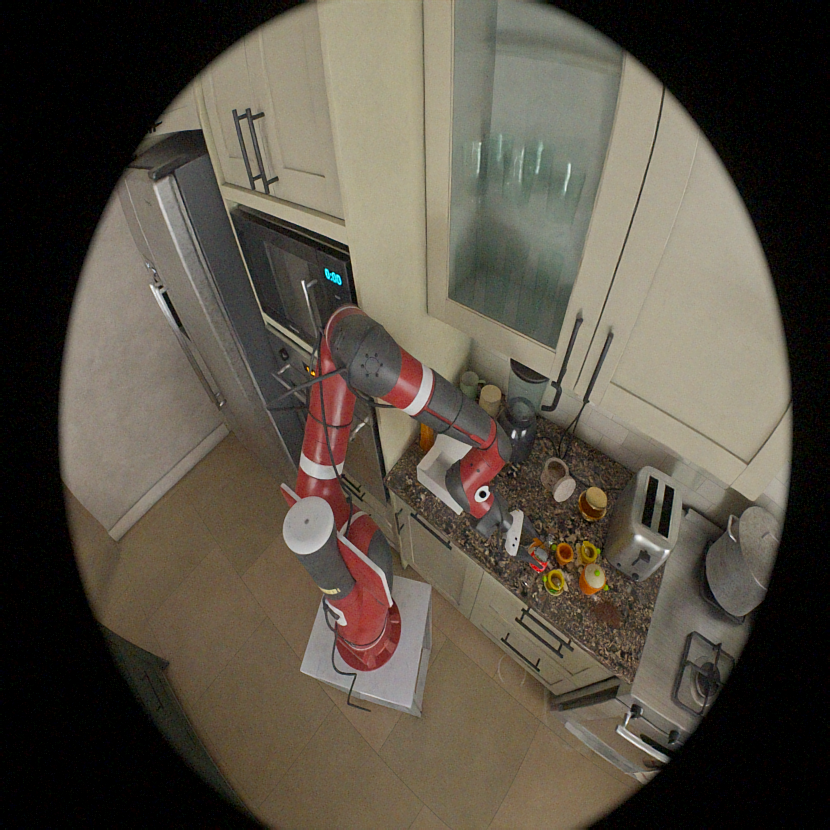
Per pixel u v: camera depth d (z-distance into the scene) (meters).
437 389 0.618
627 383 0.739
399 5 0.513
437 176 0.762
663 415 0.709
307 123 0.617
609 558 1.025
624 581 1.007
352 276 0.775
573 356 0.790
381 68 0.558
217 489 2.290
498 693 1.591
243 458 2.440
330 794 1.346
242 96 0.674
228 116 0.762
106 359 1.638
